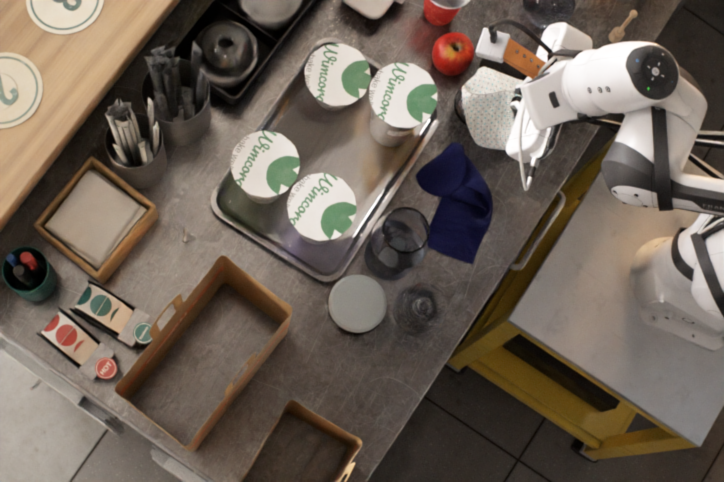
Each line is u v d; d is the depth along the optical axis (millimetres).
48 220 1731
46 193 1778
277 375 1758
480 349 2312
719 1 2974
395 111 1690
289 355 1766
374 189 1831
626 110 1470
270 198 1741
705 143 1577
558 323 2006
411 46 1890
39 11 1649
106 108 1816
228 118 1833
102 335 1742
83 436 2580
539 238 1932
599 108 1499
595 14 1938
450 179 1840
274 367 1760
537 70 1554
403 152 1848
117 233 1724
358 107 1856
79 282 1755
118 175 1764
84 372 1676
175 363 1746
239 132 1830
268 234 1798
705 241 1709
